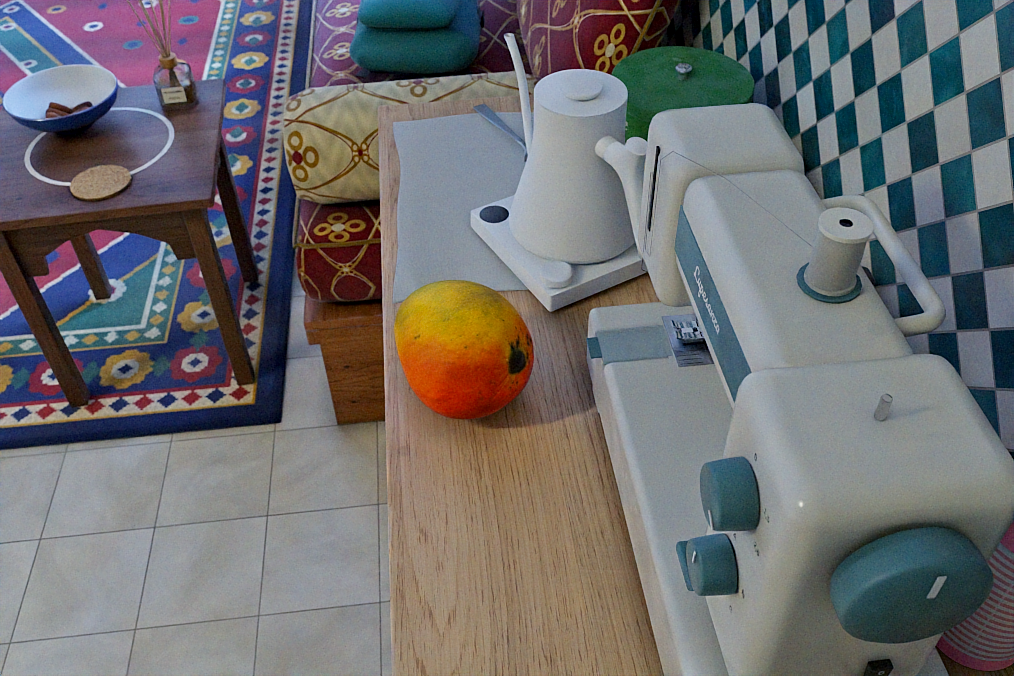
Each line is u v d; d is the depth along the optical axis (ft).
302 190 4.896
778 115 3.910
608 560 2.448
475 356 2.562
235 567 5.246
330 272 5.152
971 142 2.544
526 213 3.177
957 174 2.626
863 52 3.113
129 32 10.057
